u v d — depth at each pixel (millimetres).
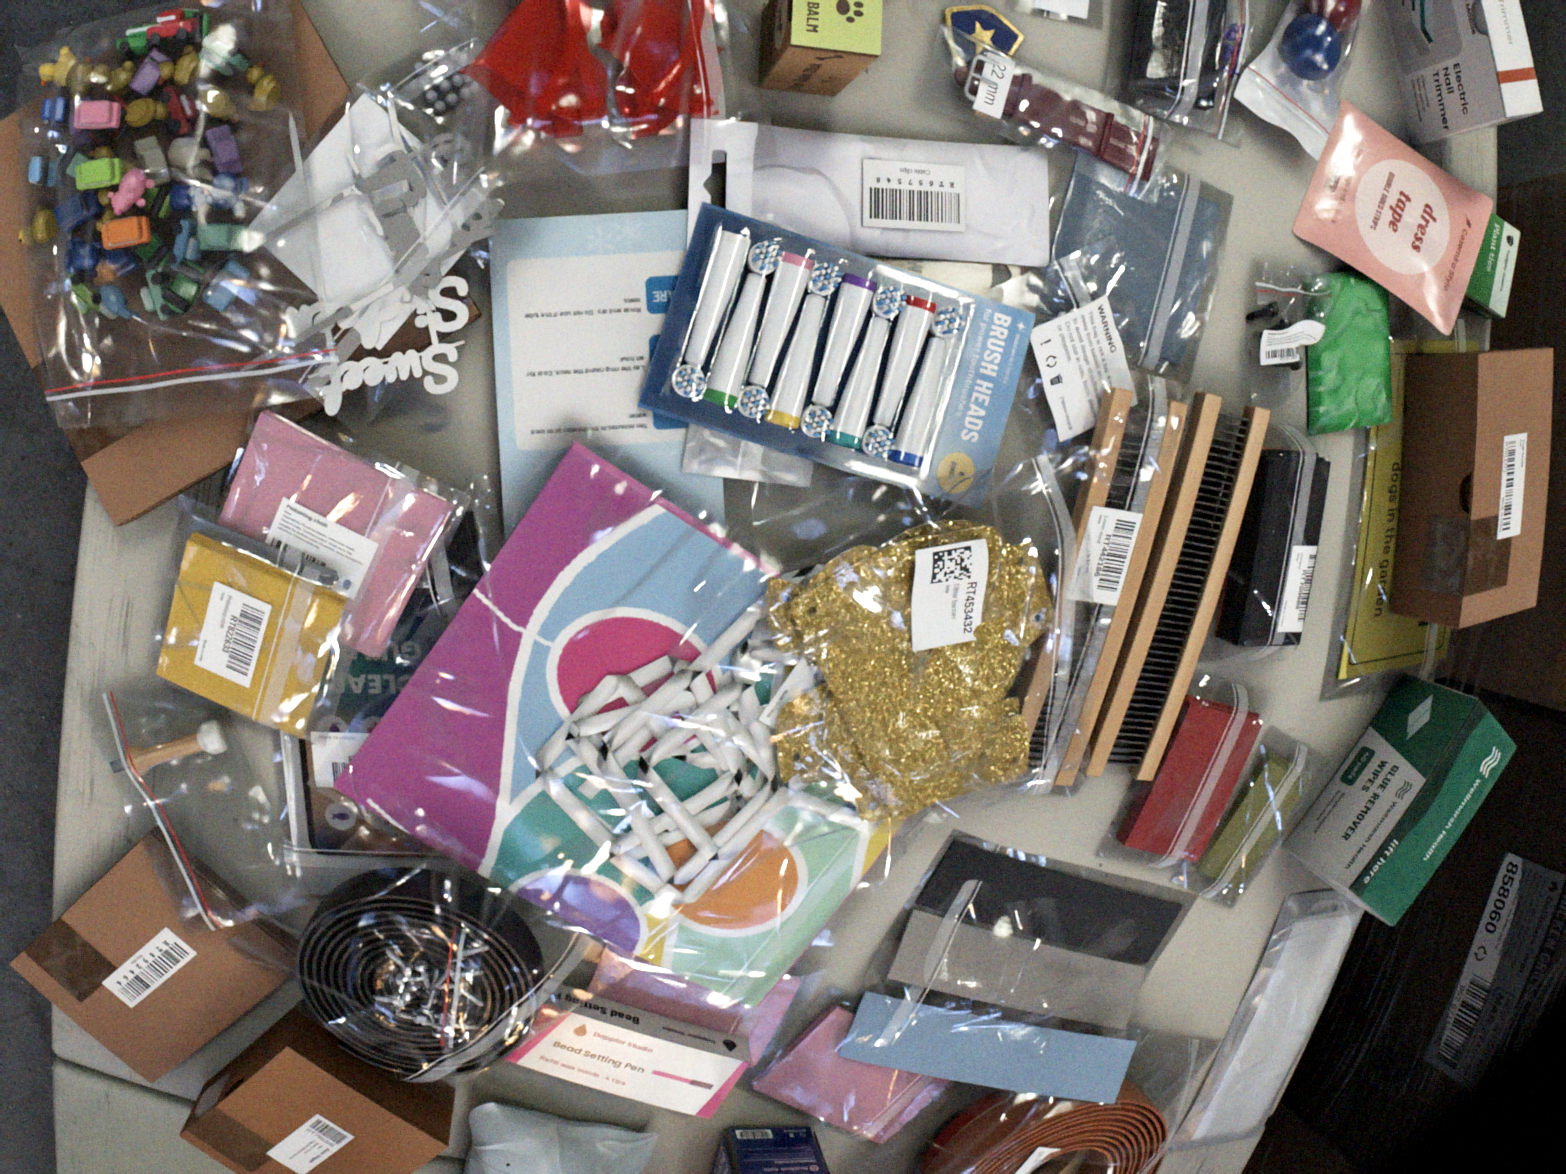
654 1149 446
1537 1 1325
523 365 493
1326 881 448
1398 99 529
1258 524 472
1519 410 438
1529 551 427
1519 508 430
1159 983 458
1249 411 486
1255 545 470
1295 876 466
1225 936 462
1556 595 564
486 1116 431
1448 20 478
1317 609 490
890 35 528
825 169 505
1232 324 511
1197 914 465
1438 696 441
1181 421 480
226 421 478
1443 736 416
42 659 1179
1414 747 431
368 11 527
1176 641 480
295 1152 396
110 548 491
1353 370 498
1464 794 402
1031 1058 424
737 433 485
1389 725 462
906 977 446
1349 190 512
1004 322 497
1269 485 473
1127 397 480
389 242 484
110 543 491
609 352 494
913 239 502
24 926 1123
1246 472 478
